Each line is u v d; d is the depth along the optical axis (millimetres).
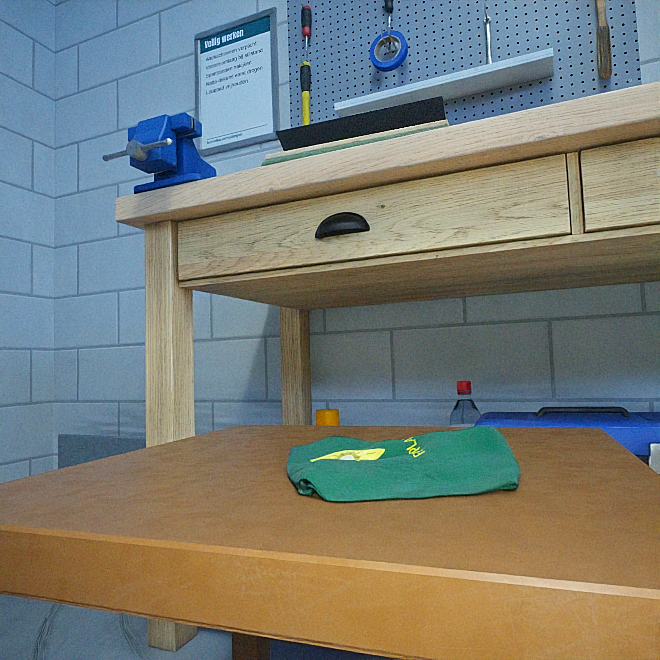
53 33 2220
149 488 428
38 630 1089
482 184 807
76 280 2097
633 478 406
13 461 1945
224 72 1841
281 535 298
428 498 367
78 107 2145
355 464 431
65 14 2207
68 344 2096
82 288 2081
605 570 234
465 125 767
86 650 1004
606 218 734
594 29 1341
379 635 249
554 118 717
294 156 936
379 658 943
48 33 2197
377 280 1052
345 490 381
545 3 1394
